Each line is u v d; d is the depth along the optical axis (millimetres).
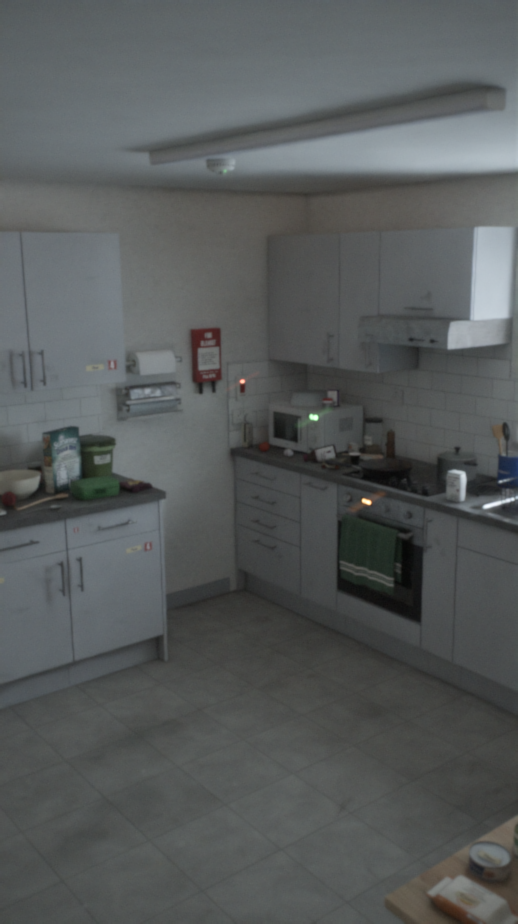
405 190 4801
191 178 4333
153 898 2922
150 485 4425
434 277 4319
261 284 5316
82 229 4563
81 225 4556
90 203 4566
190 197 4918
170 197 4842
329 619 5001
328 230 5312
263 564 5310
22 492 4229
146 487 4409
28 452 4582
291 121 2556
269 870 3045
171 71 1861
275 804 3405
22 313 4102
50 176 4176
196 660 4621
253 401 5422
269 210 5259
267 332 5405
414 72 1903
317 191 5286
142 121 2528
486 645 4043
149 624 4511
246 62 1783
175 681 4396
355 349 4820
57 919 2839
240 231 5159
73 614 4232
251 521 5266
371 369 4747
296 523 5002
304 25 1507
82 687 4349
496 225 4381
